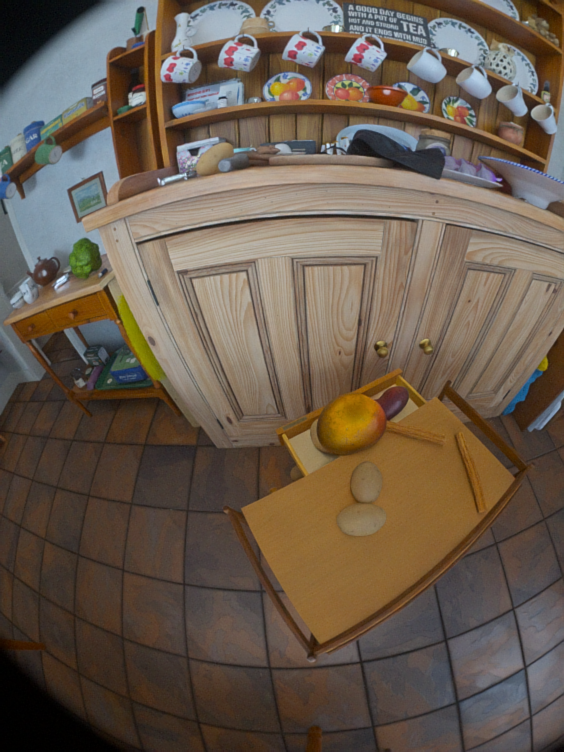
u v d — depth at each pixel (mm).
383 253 496
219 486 906
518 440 1079
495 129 595
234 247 441
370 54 322
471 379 887
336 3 221
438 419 573
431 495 446
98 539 624
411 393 667
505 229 459
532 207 394
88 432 974
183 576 629
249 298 545
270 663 447
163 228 374
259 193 372
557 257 513
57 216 550
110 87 232
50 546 494
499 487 447
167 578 606
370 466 445
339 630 272
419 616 582
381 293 571
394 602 282
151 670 305
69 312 557
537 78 348
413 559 360
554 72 260
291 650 493
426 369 801
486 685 321
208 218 386
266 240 443
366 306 602
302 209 408
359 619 286
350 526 367
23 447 781
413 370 796
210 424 878
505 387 979
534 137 552
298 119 584
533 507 828
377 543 384
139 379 995
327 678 420
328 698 358
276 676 411
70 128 275
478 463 491
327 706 332
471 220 445
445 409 594
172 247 409
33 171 324
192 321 548
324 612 295
